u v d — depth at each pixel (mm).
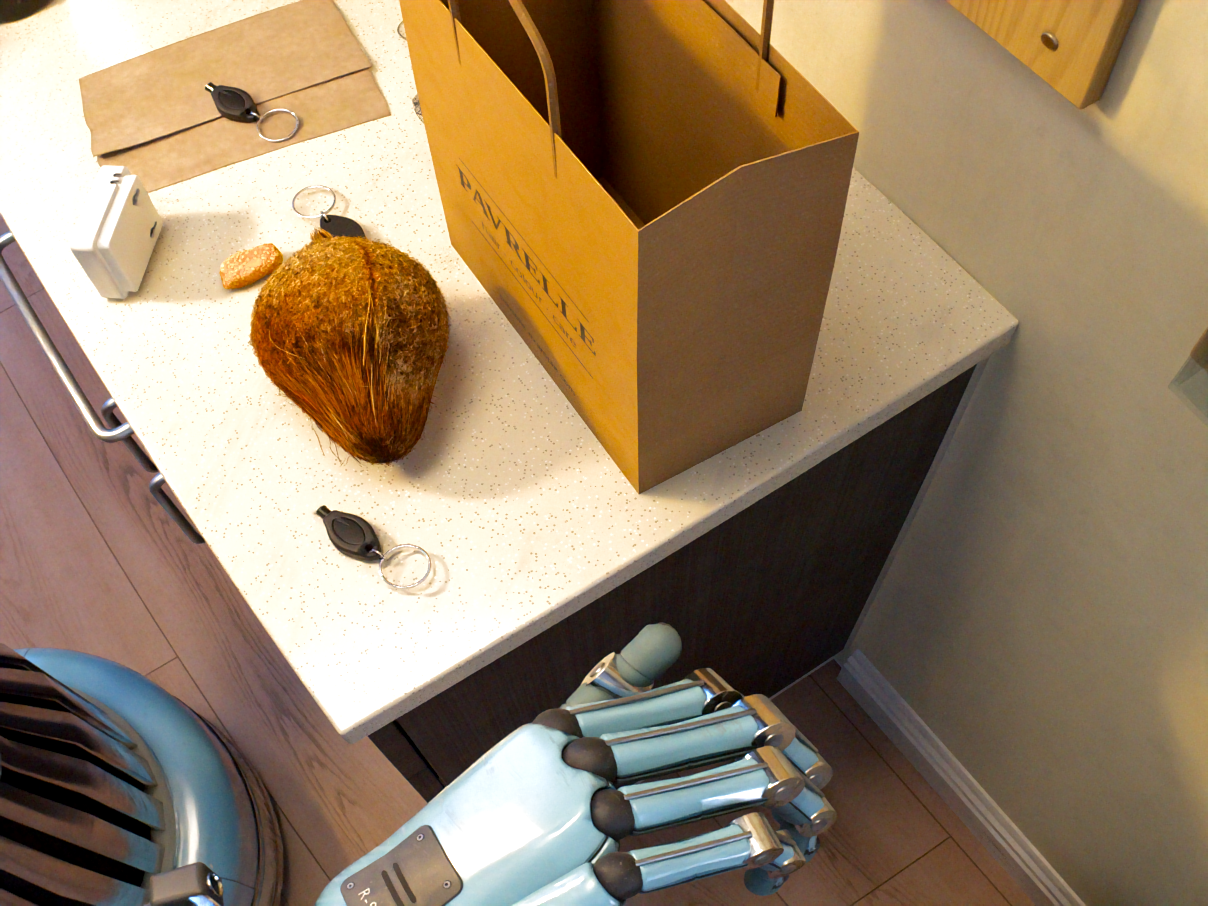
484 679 845
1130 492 860
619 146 853
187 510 811
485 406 836
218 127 943
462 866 438
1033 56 660
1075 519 944
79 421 1815
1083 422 862
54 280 891
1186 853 1093
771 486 825
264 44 976
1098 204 716
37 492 1767
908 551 1243
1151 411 788
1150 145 649
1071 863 1350
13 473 1781
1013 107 727
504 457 820
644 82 759
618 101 811
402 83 959
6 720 1041
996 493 1026
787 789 457
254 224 905
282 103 949
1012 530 1039
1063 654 1087
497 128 650
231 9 1003
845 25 816
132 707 1385
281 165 928
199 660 1655
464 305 870
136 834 1275
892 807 1550
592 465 816
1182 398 753
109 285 861
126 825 1251
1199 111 604
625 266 594
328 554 795
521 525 800
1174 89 609
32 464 1787
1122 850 1213
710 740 466
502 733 978
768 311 694
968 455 1029
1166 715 989
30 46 997
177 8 1007
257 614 779
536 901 425
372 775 1585
